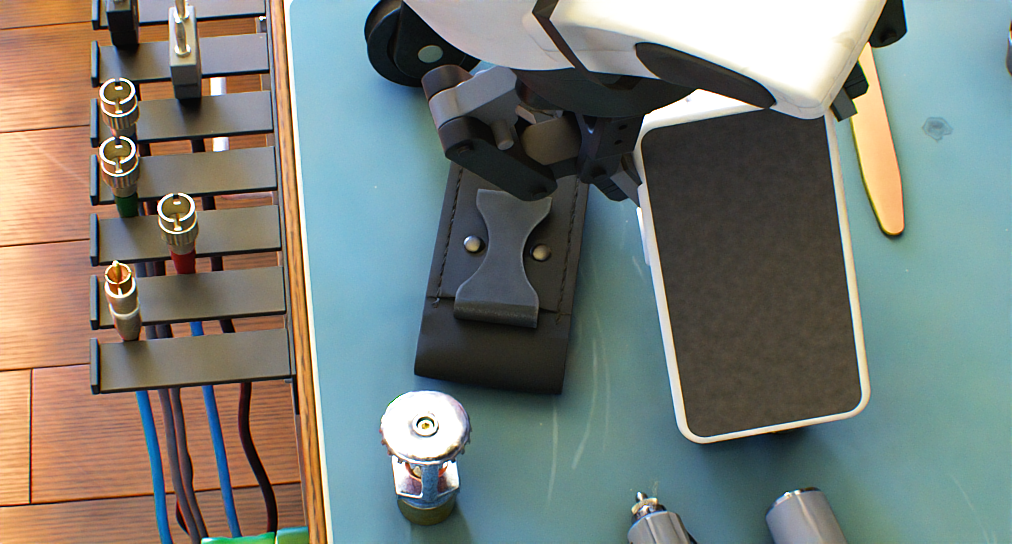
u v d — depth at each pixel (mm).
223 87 1344
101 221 787
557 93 511
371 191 796
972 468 728
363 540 703
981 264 785
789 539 685
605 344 756
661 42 432
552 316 738
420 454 665
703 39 430
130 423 1595
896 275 780
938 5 869
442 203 793
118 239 782
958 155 818
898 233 789
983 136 824
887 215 793
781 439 734
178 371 747
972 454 732
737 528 711
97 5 851
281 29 849
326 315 759
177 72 799
